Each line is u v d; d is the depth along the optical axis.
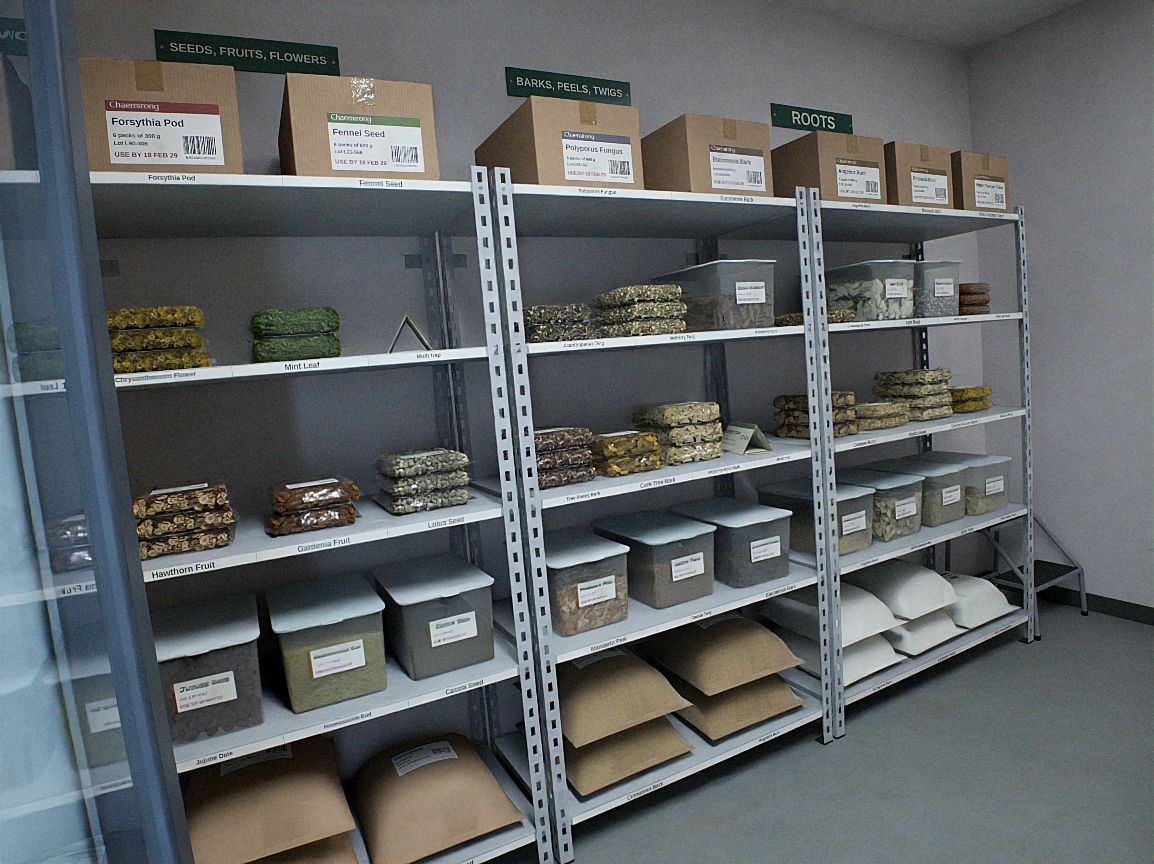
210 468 1.764
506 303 1.598
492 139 1.857
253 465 1.812
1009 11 2.748
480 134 2.064
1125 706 2.173
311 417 1.876
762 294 2.045
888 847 1.681
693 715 2.083
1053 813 1.724
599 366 2.290
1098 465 2.864
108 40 1.610
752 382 2.602
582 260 2.244
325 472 1.899
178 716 1.364
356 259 1.913
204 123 1.299
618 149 1.734
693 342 1.949
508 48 2.093
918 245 3.026
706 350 2.476
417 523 1.519
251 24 1.757
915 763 2.015
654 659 2.445
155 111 1.262
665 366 2.413
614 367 2.317
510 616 1.988
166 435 1.713
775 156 2.220
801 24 2.653
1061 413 2.979
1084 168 2.767
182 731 1.373
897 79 2.926
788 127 2.632
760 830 1.798
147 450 1.694
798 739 2.212
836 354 2.807
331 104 1.412
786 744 2.191
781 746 2.182
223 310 1.762
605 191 1.704
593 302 2.067
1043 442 3.065
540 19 2.138
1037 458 3.097
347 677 1.525
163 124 1.269
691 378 2.468
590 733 1.812
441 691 1.560
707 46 2.444
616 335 1.967
